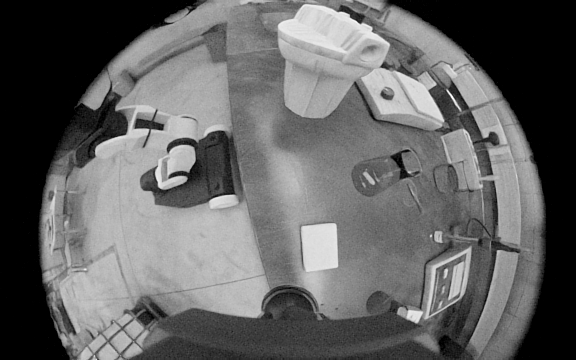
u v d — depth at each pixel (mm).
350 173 229
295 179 222
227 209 1065
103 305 937
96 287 895
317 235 220
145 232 988
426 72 138
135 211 947
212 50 596
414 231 258
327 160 223
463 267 234
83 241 782
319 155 221
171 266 1056
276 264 233
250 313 1178
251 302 1168
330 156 223
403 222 252
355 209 237
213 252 1089
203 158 842
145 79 614
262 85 192
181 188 847
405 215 251
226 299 1142
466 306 311
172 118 352
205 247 1077
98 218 840
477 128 139
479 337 180
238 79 183
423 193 252
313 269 225
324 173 225
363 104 215
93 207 796
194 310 51
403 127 230
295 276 239
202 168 851
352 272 250
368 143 226
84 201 721
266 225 225
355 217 239
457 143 196
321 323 51
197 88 858
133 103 689
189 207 978
